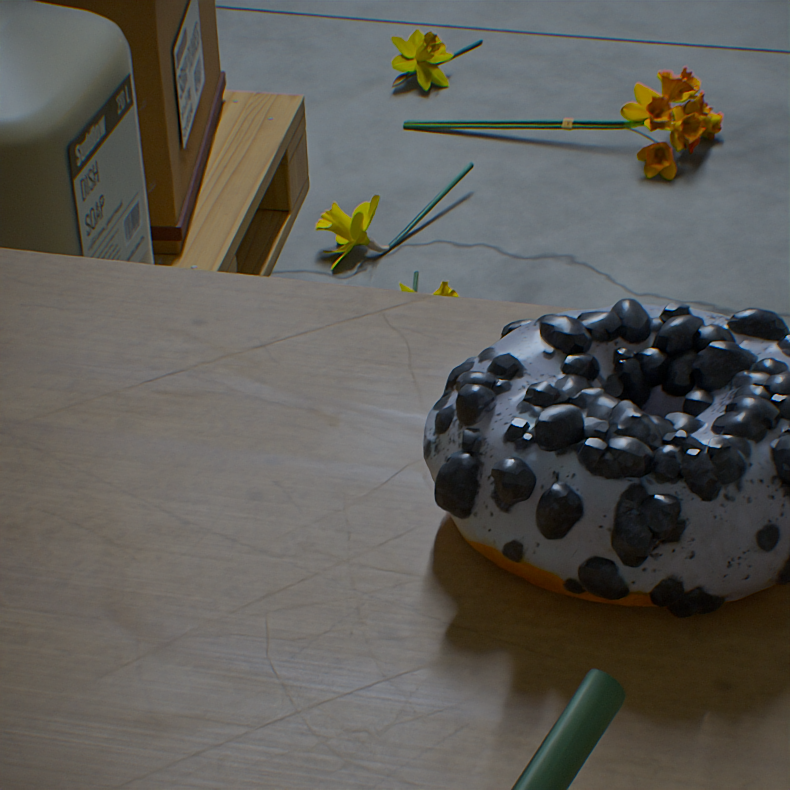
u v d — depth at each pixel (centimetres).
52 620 38.3
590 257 233.3
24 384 45.0
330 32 286.2
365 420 43.8
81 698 36.5
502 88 270.8
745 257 232.9
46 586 39.1
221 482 41.9
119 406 44.3
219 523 40.8
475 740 35.5
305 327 47.0
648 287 227.6
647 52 279.8
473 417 38.6
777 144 256.4
